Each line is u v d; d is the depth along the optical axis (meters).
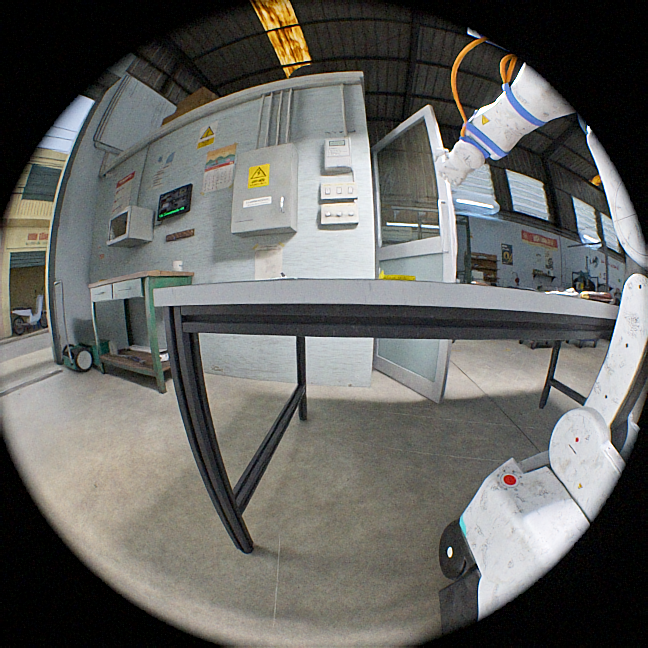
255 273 1.594
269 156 1.269
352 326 0.260
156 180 1.618
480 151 0.314
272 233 1.497
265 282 0.256
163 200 1.557
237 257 1.602
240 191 1.346
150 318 1.267
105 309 2.020
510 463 0.302
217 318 0.294
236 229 1.397
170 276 1.435
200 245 1.640
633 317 0.108
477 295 0.223
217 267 1.644
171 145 1.529
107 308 2.007
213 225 1.593
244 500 0.441
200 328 0.291
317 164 1.383
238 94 1.305
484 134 0.255
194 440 0.337
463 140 0.318
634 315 0.105
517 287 4.731
